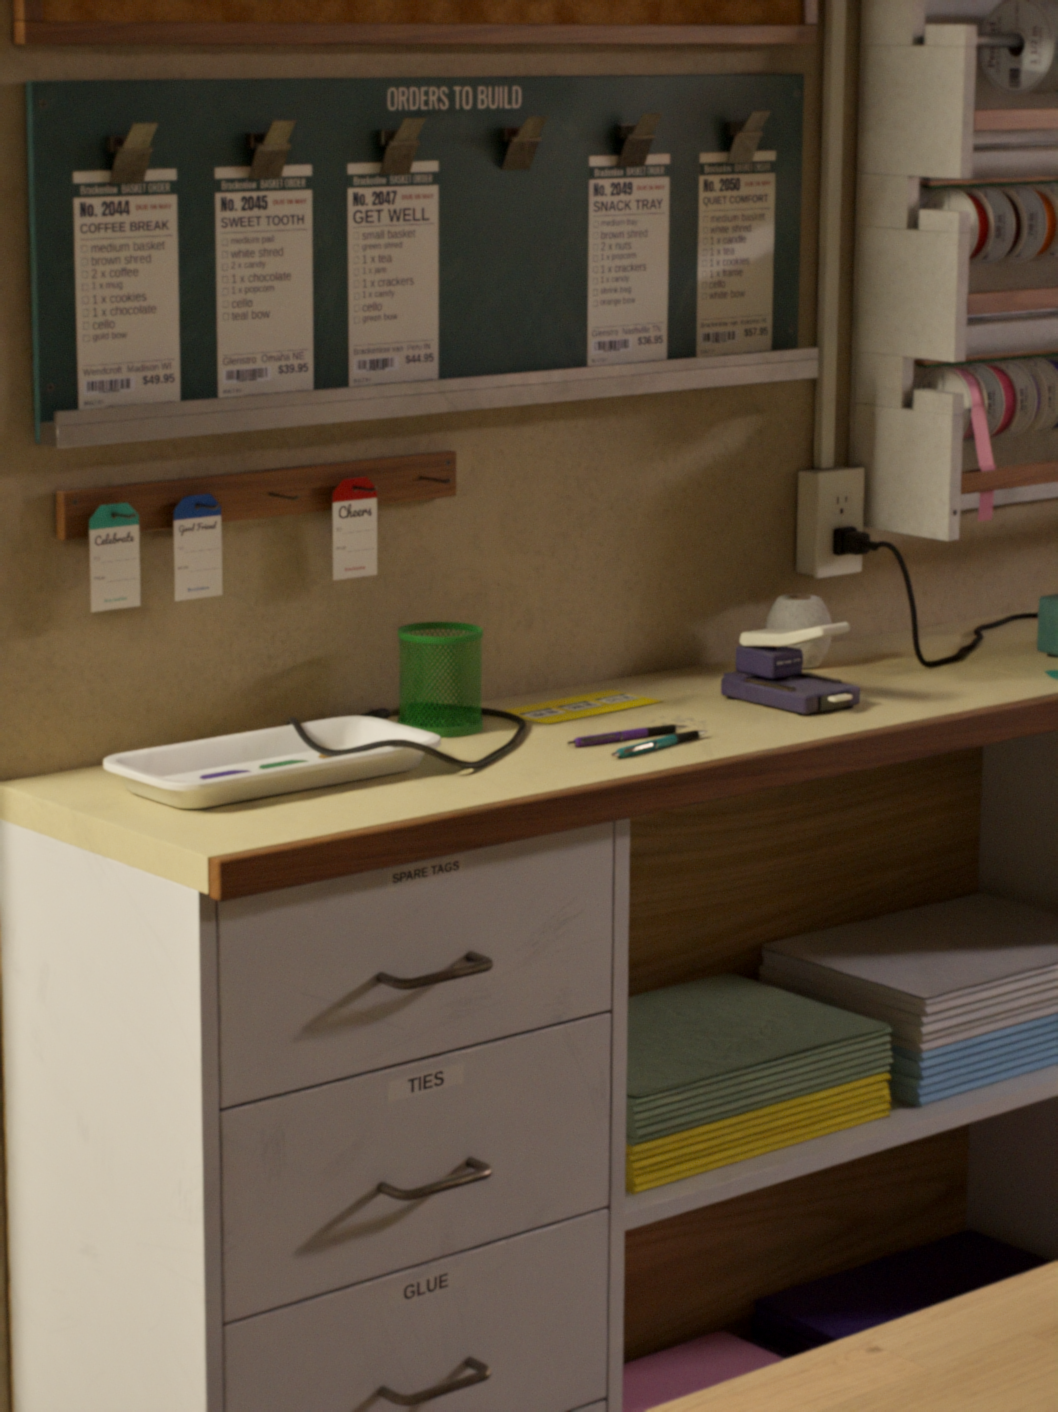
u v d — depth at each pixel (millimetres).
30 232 2812
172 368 2923
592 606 3321
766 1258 3648
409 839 2754
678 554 3389
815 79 3405
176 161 2891
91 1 2805
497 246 3146
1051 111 3427
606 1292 3041
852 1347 1675
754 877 3534
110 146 2835
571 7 3155
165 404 2889
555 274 3200
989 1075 3415
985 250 3444
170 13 2859
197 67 2903
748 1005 3358
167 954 2703
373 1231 2840
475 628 3112
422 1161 2864
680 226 3298
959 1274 3666
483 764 2955
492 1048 2896
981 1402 1610
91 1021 2810
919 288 3415
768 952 3496
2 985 2921
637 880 3419
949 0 3502
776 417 3449
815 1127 3244
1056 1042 3477
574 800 2871
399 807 2806
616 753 2989
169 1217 2754
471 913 2853
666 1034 3259
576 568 3298
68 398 2858
